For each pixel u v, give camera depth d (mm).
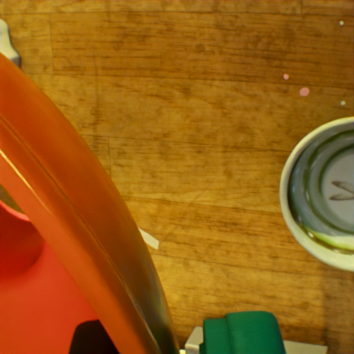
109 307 60
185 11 383
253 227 417
